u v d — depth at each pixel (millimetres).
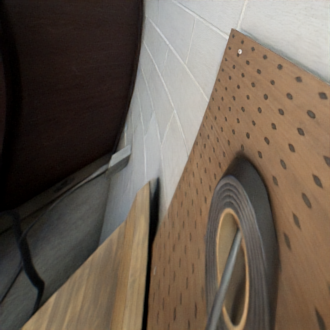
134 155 640
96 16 621
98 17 625
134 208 360
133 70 802
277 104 116
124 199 629
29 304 712
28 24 552
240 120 152
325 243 96
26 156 742
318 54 114
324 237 96
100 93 771
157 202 392
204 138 209
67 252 773
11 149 701
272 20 148
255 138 135
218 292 96
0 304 713
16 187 789
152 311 261
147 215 349
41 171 812
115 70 756
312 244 101
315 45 115
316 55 115
